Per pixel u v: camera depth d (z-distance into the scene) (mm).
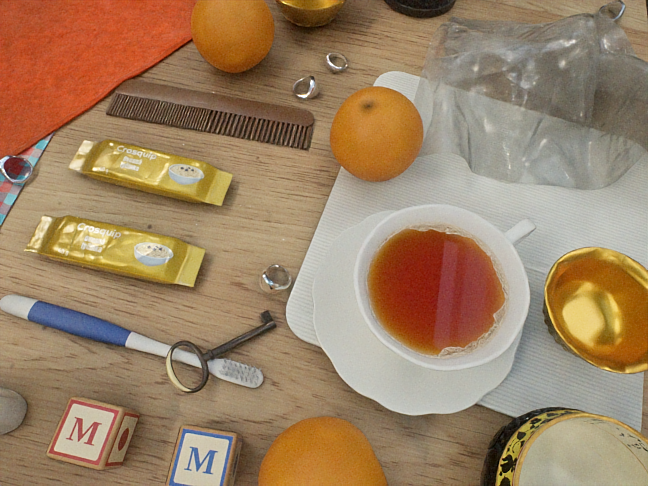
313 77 408
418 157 390
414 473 294
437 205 300
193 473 258
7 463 285
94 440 262
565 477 286
